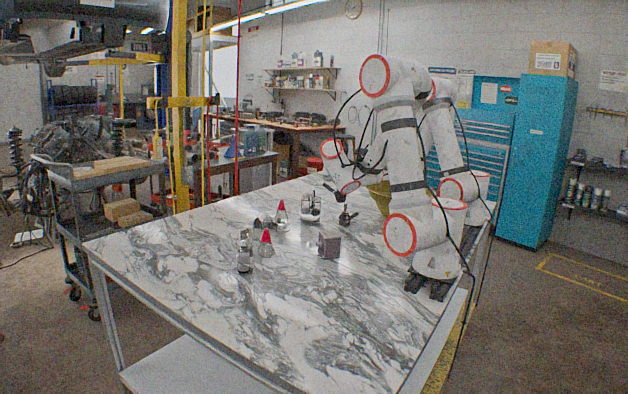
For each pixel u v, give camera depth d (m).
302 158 6.065
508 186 3.295
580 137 3.122
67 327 1.838
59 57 4.720
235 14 7.946
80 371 1.534
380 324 0.848
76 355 1.635
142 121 10.387
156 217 2.296
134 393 1.259
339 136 5.223
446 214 0.942
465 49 3.945
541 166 3.011
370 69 0.911
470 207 1.419
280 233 1.377
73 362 1.583
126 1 2.653
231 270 1.075
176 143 2.081
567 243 3.356
